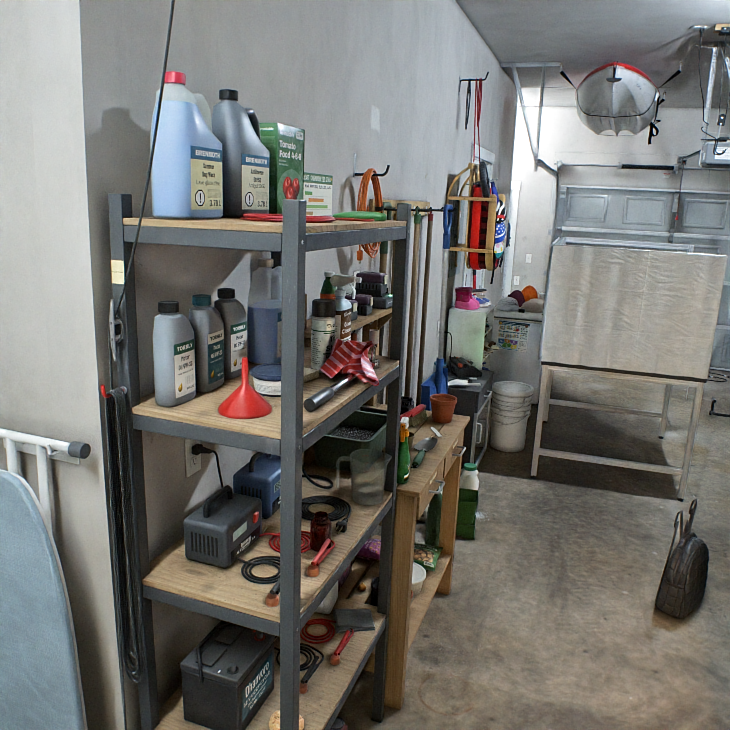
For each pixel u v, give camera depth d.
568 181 8.090
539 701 2.454
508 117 6.508
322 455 2.312
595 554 3.544
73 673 1.473
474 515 3.644
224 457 1.999
